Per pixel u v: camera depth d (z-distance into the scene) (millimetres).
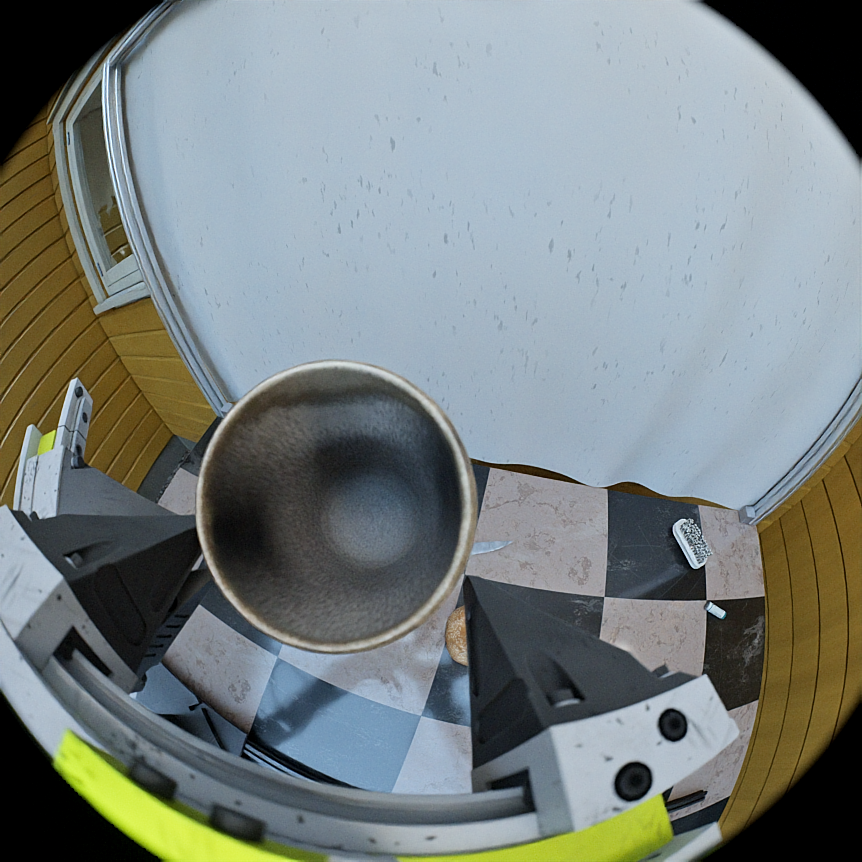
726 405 291
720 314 219
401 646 342
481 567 411
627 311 271
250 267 354
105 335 901
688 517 419
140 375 1100
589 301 279
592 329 302
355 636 70
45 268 396
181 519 74
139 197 251
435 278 317
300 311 393
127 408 1142
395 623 70
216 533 79
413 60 131
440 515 112
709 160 113
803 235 94
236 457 93
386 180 244
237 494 94
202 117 166
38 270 358
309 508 141
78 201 330
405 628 66
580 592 371
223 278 379
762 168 80
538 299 292
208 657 301
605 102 120
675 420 355
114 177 177
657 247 208
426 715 277
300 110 178
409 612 73
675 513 429
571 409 398
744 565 332
